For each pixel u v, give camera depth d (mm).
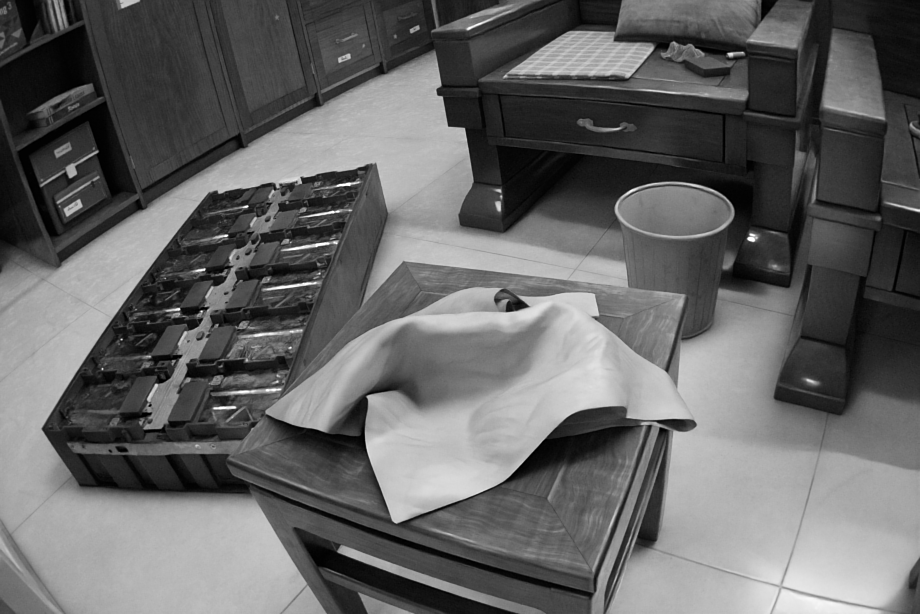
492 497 466
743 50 1327
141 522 985
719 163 1189
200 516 987
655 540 821
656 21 1402
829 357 928
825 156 736
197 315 1250
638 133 1257
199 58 2280
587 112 1297
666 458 718
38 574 887
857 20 1040
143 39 2044
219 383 1054
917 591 276
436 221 1711
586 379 485
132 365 1144
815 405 945
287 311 1197
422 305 689
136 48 2031
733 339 1136
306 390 561
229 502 1007
